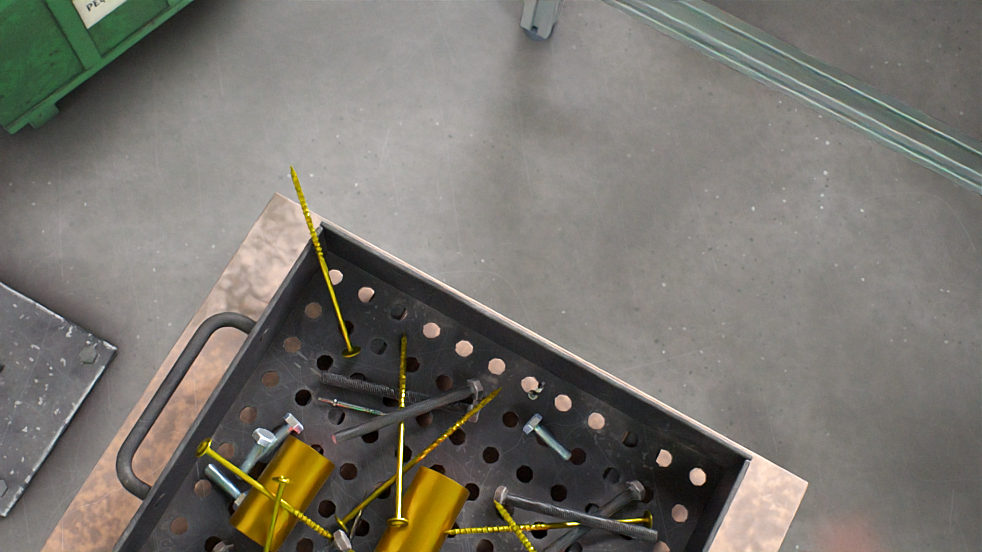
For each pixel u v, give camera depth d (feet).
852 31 5.544
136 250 5.015
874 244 5.244
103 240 5.018
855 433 4.993
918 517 4.909
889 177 5.342
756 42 4.698
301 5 5.395
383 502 2.474
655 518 2.501
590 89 5.370
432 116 5.281
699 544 2.370
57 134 5.140
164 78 5.248
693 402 4.985
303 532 2.446
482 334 2.581
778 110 5.402
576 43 5.432
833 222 5.261
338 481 2.480
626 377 4.997
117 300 4.948
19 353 4.819
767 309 5.125
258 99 5.249
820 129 5.388
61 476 4.729
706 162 5.304
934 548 4.876
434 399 2.474
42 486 4.713
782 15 5.544
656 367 5.018
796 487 2.598
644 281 5.124
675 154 5.305
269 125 5.217
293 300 2.547
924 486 4.948
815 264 5.199
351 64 5.327
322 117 5.244
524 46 5.410
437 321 2.593
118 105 5.197
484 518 2.478
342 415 2.533
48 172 5.088
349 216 5.121
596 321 5.059
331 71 5.311
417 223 5.132
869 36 5.543
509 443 2.527
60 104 5.181
